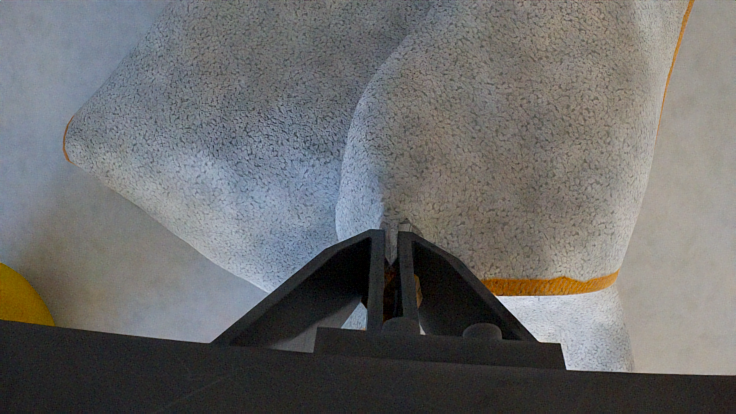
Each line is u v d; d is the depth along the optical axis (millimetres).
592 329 178
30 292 169
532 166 122
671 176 174
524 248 123
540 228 123
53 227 181
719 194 176
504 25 122
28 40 165
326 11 144
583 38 122
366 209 118
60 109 171
